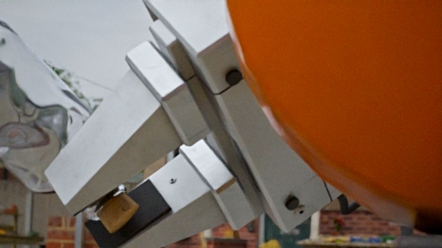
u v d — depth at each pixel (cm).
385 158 24.6
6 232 1517.9
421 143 24.2
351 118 24.9
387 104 24.4
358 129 24.8
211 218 38.7
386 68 24.2
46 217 1613.5
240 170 38.6
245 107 34.4
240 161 38.2
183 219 37.9
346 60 24.7
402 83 24.1
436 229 25.4
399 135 24.4
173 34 33.1
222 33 32.1
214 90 33.2
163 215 37.5
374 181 24.9
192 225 38.4
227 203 38.0
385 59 24.2
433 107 23.9
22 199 1635.6
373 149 24.7
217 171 37.9
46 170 35.7
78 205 34.7
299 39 25.4
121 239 37.2
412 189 24.5
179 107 33.6
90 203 35.0
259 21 26.1
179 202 37.7
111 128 34.6
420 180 24.4
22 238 1460.9
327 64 25.0
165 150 35.1
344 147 25.1
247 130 35.2
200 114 34.3
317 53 25.2
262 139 35.9
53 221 577.6
